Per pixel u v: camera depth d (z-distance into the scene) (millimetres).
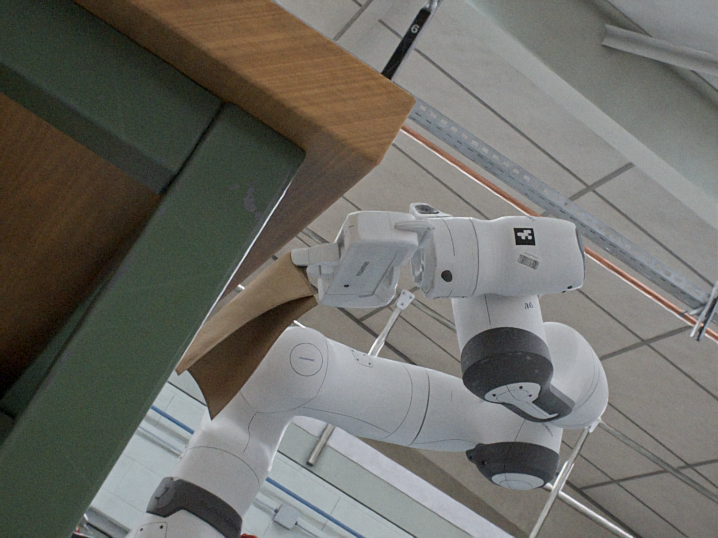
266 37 876
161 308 855
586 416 2210
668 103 8429
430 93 10135
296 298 1789
